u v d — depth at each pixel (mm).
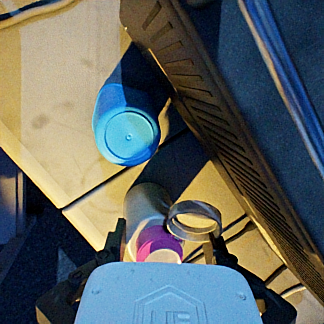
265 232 281
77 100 274
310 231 135
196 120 216
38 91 265
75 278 180
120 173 311
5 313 1185
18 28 247
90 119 282
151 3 123
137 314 137
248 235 367
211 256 210
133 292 149
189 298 147
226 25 96
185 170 320
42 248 1126
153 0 117
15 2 242
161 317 137
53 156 287
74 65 264
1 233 846
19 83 260
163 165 313
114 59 269
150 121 194
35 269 1150
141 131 195
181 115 273
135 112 190
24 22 247
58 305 165
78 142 287
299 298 420
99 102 235
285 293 406
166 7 108
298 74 76
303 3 99
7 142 275
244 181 197
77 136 285
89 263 194
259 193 176
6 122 269
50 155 286
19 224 862
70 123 280
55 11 248
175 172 319
